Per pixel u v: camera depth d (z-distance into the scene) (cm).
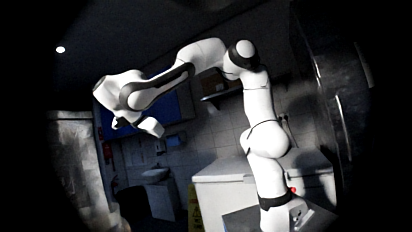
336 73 79.9
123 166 283.4
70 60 181.1
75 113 56.3
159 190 215.4
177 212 210.7
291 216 46.4
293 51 142.5
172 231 179.6
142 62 244.7
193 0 11.5
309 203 57.9
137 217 220.6
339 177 84.1
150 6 139.3
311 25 85.4
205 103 200.6
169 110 185.8
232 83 154.1
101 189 58.0
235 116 181.2
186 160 215.1
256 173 52.6
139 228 195.5
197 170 206.4
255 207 67.3
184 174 216.9
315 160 96.8
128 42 185.5
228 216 65.0
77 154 53.4
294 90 151.4
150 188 224.5
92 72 230.8
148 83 42.4
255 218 58.8
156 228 191.4
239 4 162.4
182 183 218.7
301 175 90.9
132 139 272.6
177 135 208.7
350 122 76.5
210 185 121.8
